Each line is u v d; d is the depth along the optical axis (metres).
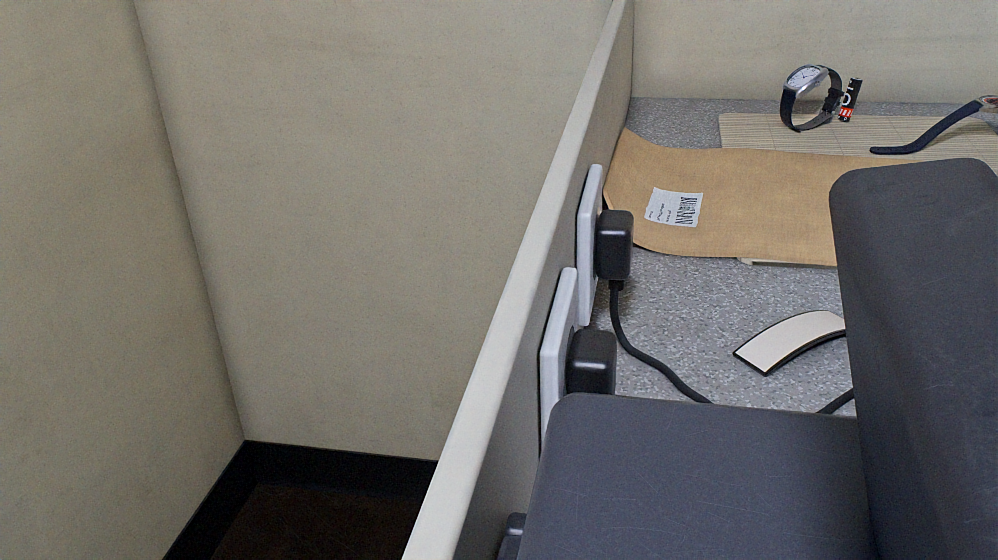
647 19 1.066
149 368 1.289
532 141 1.181
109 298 1.185
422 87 1.174
